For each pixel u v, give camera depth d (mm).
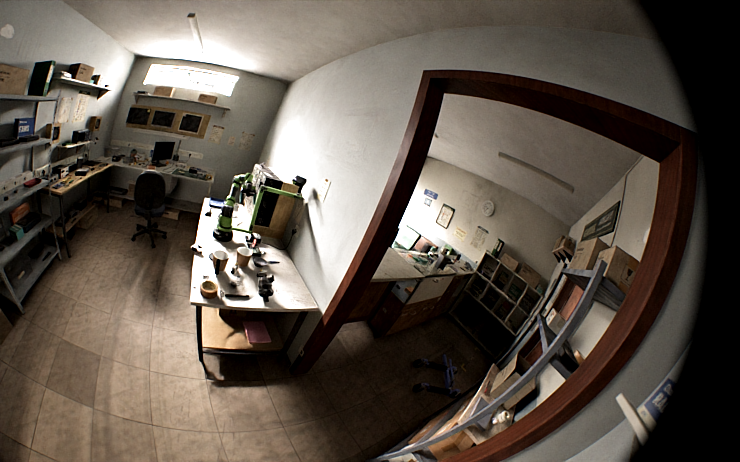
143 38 1031
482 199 3026
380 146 1029
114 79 1345
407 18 625
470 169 3149
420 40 731
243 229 1638
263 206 1768
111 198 2189
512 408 297
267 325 1612
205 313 1437
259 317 1666
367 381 1461
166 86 2233
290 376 1352
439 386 1397
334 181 1365
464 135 1949
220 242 1495
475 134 1699
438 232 3931
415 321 2272
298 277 1471
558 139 501
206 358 1201
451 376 1388
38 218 479
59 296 582
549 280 1397
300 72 2343
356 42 1179
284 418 939
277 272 1434
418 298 1965
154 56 1747
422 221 4360
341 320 1193
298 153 1991
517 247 2191
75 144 971
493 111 1020
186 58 2065
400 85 910
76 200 1415
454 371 1516
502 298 2245
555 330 321
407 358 1842
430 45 674
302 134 2002
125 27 621
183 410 677
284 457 600
